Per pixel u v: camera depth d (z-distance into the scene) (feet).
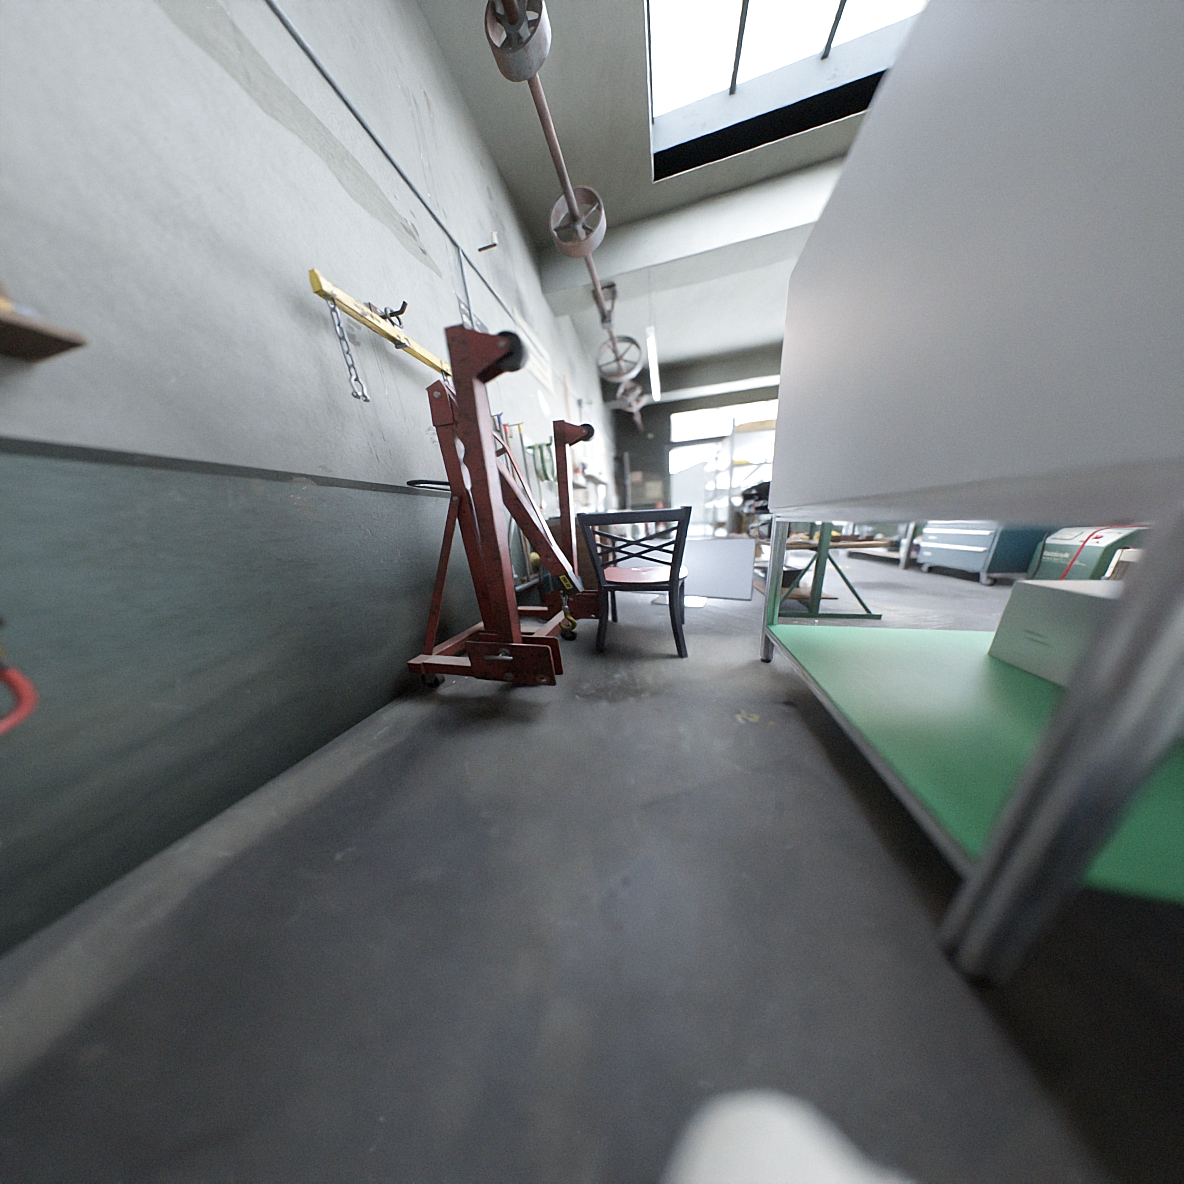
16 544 1.469
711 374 13.637
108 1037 1.171
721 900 1.489
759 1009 1.154
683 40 4.956
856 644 2.997
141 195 1.836
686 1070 1.035
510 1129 0.950
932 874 1.548
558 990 1.228
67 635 1.590
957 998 1.155
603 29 4.234
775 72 5.339
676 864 1.655
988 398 1.022
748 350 12.655
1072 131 0.802
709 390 14.272
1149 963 1.215
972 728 1.793
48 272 1.556
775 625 3.628
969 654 2.676
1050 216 0.851
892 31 4.918
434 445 4.115
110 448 1.721
